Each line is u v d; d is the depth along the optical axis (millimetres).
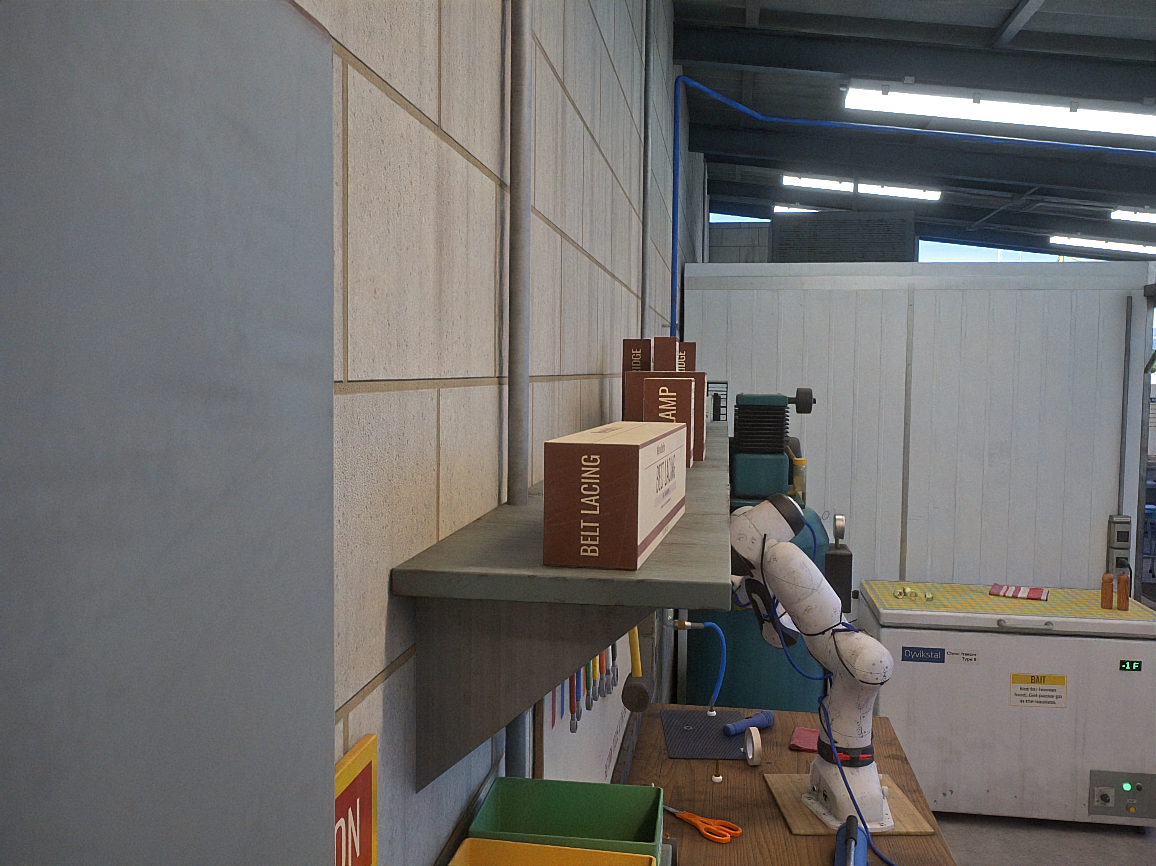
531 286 1206
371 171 662
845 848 1909
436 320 816
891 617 4094
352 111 627
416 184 757
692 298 4870
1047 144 3649
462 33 877
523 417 1039
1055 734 4023
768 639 2493
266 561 147
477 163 938
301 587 160
